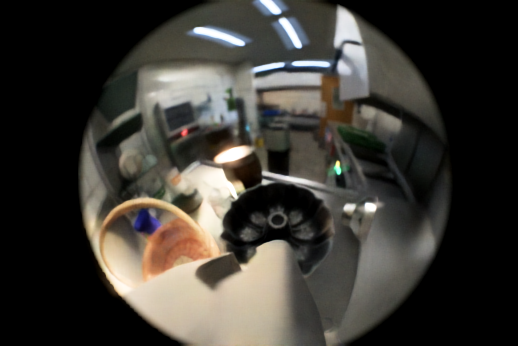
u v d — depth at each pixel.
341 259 0.188
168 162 1.546
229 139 2.381
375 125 0.817
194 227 0.185
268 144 1.004
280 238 0.222
